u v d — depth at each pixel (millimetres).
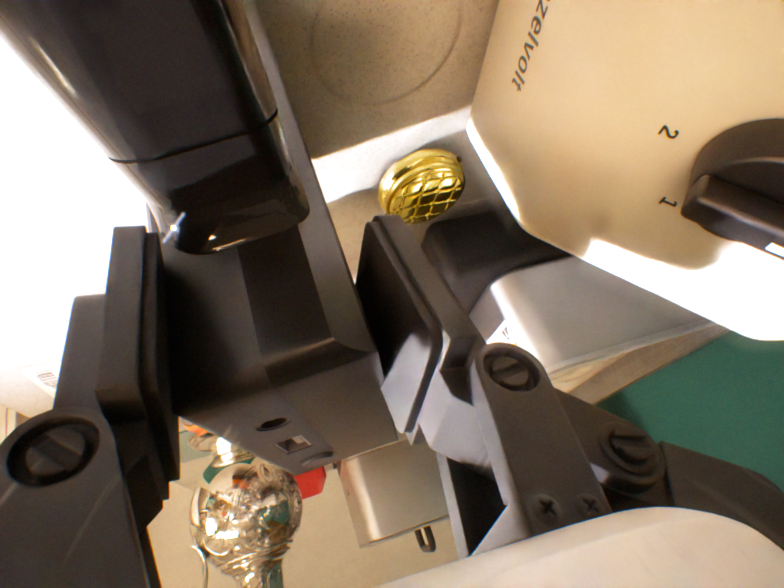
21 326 272
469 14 189
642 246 181
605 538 51
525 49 170
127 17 55
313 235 96
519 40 173
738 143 126
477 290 308
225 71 66
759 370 421
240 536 478
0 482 52
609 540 51
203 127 73
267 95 76
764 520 72
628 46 131
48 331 284
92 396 68
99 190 206
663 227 169
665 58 128
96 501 52
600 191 172
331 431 125
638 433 75
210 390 82
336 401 104
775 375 408
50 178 193
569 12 145
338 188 255
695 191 127
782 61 115
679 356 367
